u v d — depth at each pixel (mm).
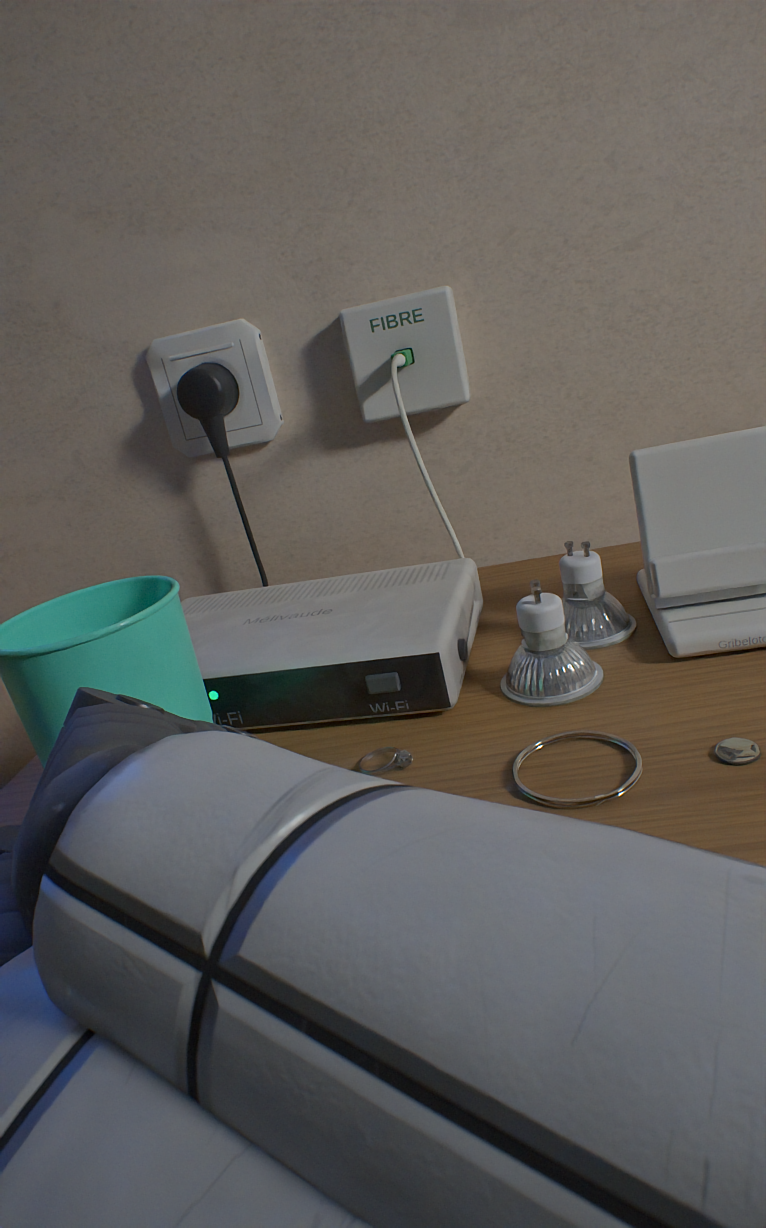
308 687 376
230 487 585
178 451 581
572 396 531
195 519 598
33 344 566
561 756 320
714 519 398
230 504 590
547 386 531
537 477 554
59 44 496
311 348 542
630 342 515
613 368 522
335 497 578
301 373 549
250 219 518
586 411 534
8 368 575
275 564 603
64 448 591
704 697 339
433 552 583
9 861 86
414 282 519
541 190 490
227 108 497
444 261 512
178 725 86
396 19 468
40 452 595
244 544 600
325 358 543
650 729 325
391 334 511
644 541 406
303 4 472
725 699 334
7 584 639
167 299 543
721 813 267
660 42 456
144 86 498
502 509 565
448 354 511
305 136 497
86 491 601
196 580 616
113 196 524
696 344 510
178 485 590
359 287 524
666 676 363
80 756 58
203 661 401
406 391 523
